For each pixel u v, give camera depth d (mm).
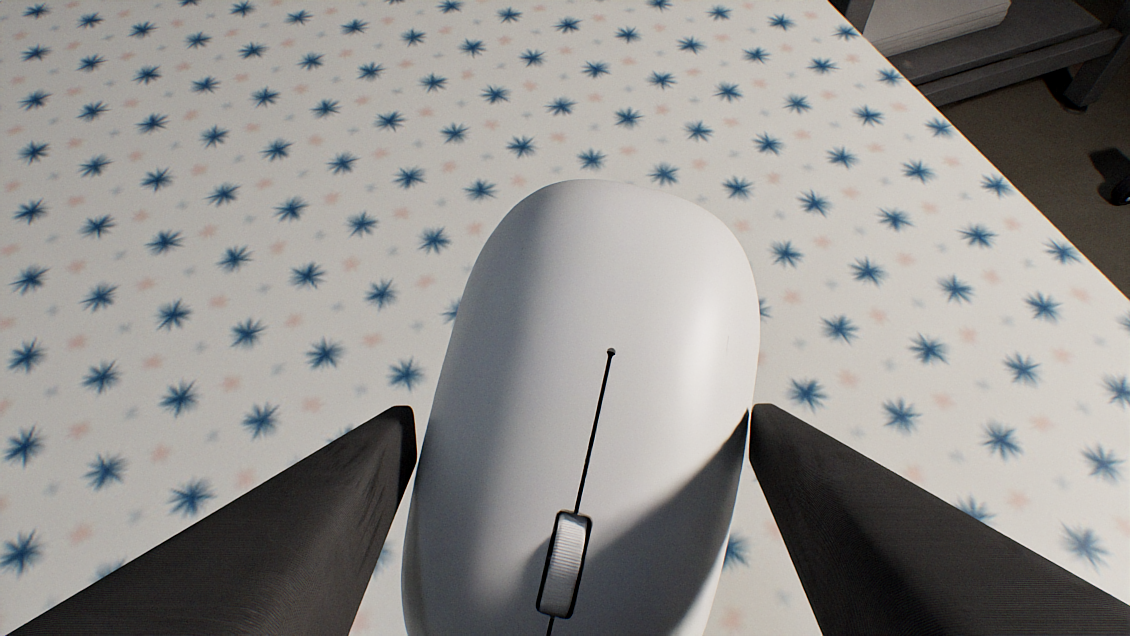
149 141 399
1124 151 1441
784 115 405
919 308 332
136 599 77
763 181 377
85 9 468
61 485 290
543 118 406
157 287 344
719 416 126
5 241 360
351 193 376
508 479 117
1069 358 316
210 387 313
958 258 347
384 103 414
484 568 115
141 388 314
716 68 428
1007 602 74
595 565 114
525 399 121
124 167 388
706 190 374
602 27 451
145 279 346
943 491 284
